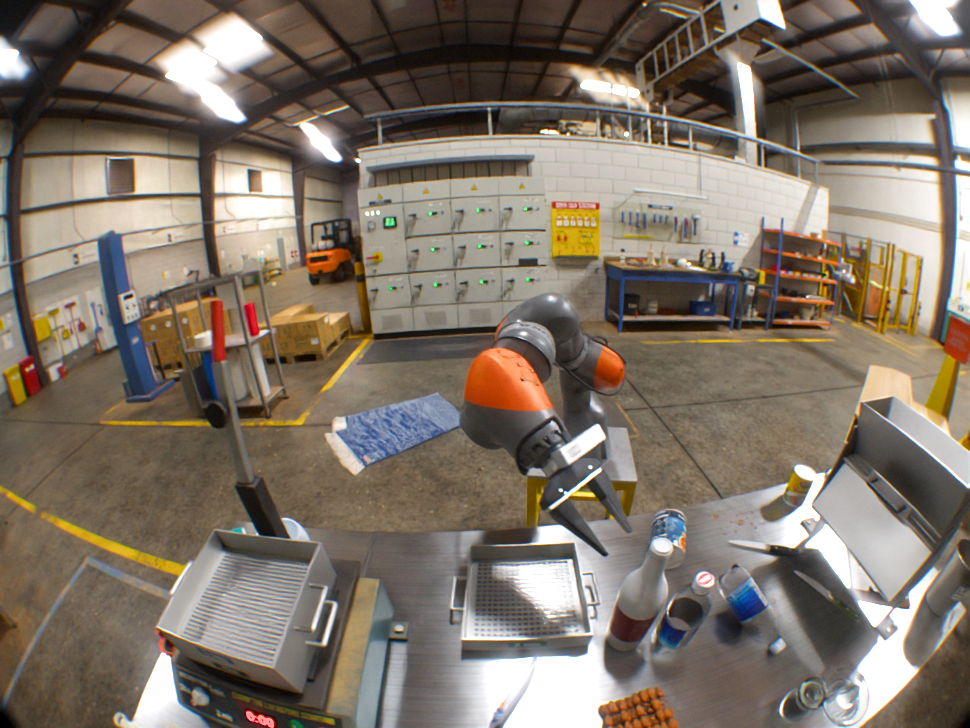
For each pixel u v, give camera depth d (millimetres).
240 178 13556
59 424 2843
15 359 3617
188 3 3095
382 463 2414
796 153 4143
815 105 6874
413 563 785
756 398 2921
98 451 2369
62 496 1663
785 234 4756
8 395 3367
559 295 930
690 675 466
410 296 4755
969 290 3266
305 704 347
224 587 462
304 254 20840
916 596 360
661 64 6936
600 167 4490
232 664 333
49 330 4703
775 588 582
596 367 1161
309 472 2314
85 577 1107
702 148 15279
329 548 817
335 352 4644
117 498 1824
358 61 9486
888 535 397
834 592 507
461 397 3281
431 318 4881
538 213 4362
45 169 3448
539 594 684
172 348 4115
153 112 6592
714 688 426
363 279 5227
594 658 542
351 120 15470
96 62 2682
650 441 2481
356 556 799
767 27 3061
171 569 1394
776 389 3051
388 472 2322
